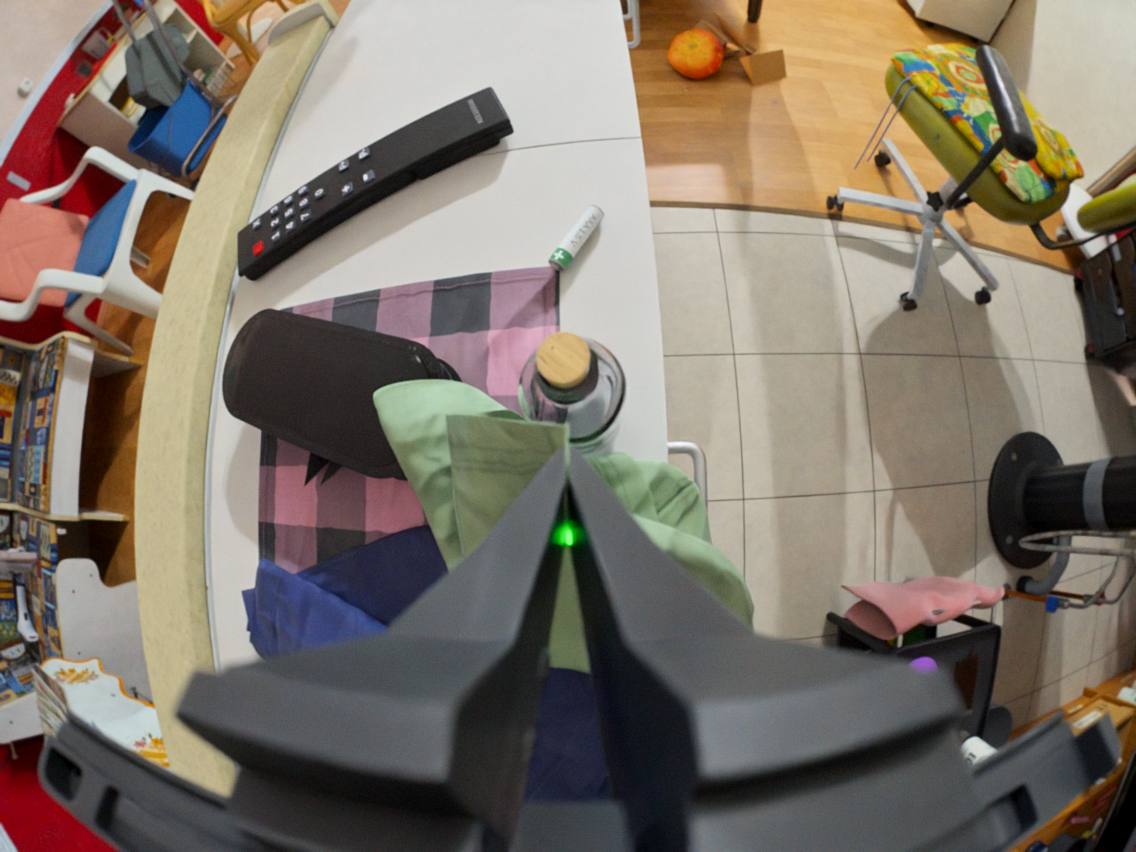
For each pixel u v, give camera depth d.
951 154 0.552
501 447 0.139
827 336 0.981
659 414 0.225
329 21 0.330
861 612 0.745
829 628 0.884
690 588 0.059
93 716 0.547
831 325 0.983
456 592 0.058
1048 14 0.538
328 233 0.275
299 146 0.300
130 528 1.237
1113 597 0.692
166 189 1.095
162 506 0.244
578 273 0.242
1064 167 0.438
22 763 0.442
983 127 0.492
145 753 0.529
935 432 0.905
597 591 0.067
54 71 0.696
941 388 0.916
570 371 0.129
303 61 0.313
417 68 0.294
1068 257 0.871
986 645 0.558
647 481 0.209
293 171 0.295
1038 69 0.763
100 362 1.221
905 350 0.944
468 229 0.257
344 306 0.261
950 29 1.054
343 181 0.258
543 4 0.289
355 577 0.232
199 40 1.341
